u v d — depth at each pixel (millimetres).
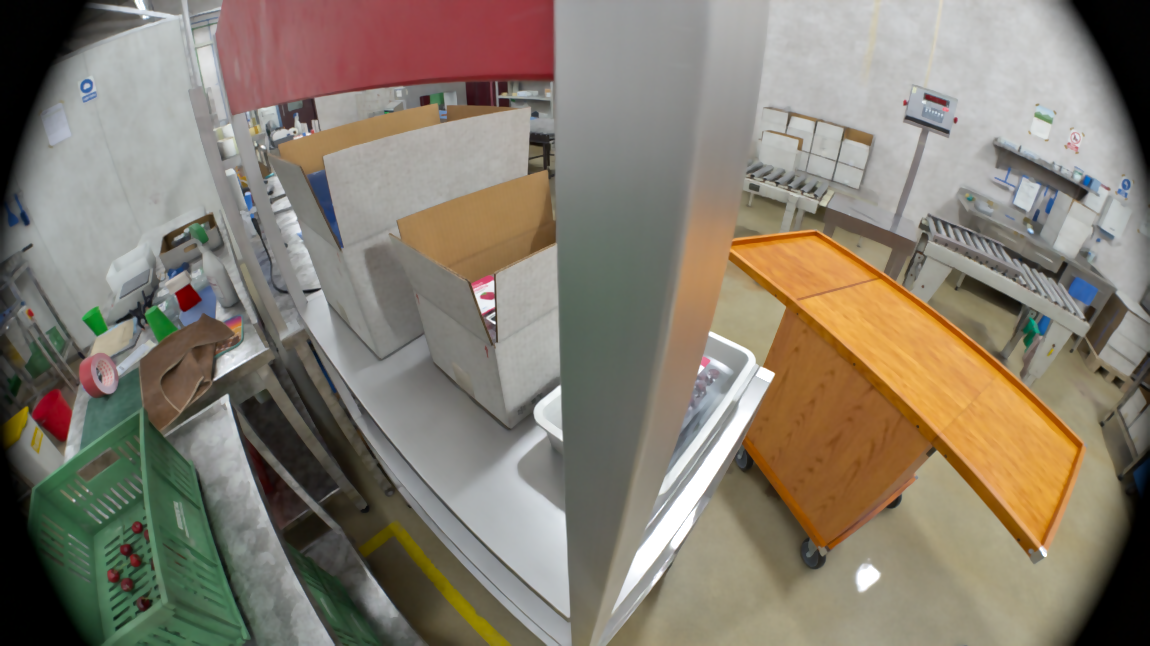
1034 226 2293
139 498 417
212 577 346
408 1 80
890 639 861
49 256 1410
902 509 1263
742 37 50
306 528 1218
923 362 879
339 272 563
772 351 1208
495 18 67
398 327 641
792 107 3644
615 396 96
